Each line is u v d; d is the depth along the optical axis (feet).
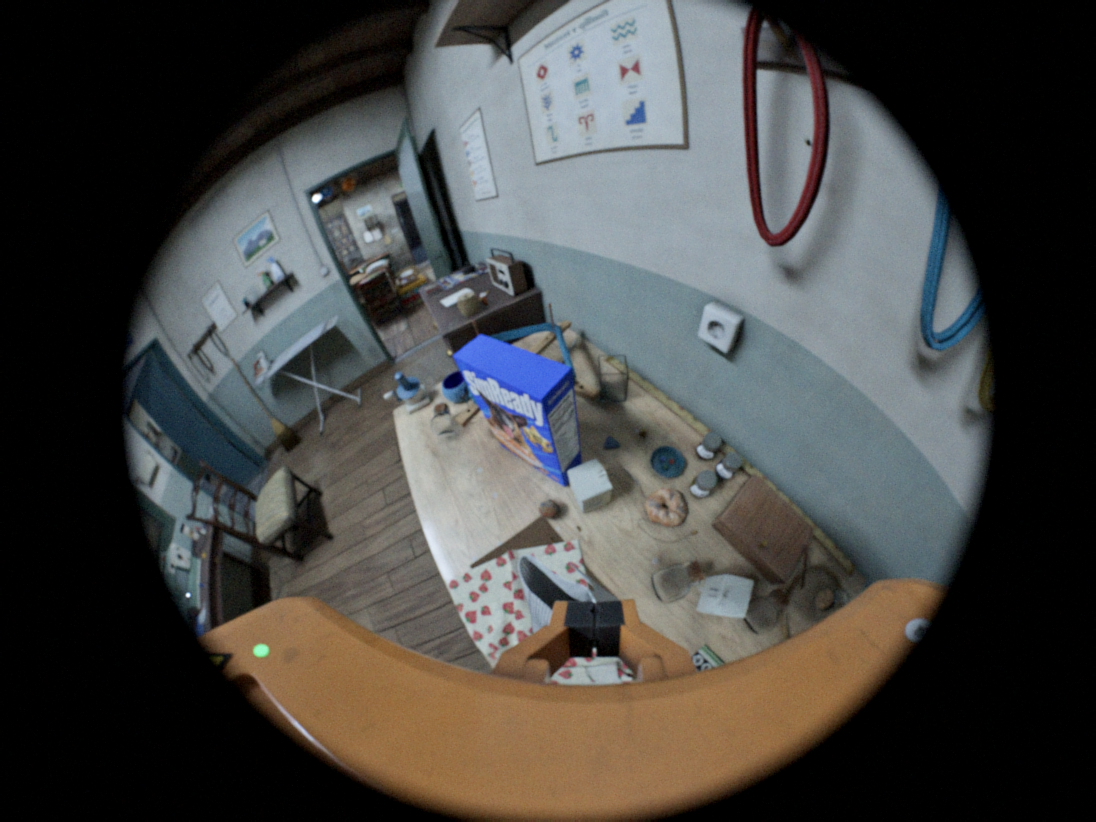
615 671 0.868
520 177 2.172
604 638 0.188
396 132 3.541
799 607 0.811
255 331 3.941
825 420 0.961
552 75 0.928
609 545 1.494
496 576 1.399
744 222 0.900
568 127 1.280
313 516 4.167
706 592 1.081
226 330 3.063
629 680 0.806
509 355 1.325
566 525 1.630
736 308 1.251
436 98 2.140
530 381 1.168
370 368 7.548
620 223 1.620
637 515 1.607
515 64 0.977
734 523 1.266
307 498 4.074
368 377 7.650
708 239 1.150
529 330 2.635
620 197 1.455
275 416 5.551
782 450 1.337
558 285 2.882
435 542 1.594
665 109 0.729
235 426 4.162
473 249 4.823
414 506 4.425
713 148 0.738
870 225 0.334
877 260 0.384
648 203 1.318
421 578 3.402
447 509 1.783
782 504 1.243
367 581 3.244
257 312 3.758
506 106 1.493
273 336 4.509
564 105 1.126
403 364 7.978
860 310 0.572
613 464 1.908
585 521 1.634
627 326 2.260
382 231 14.933
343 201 11.230
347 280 5.566
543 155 1.691
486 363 1.306
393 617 2.809
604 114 1.005
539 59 0.829
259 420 5.064
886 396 0.550
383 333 10.173
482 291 3.592
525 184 2.191
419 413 2.545
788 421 1.224
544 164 1.781
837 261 0.578
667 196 1.175
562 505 1.736
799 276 0.803
